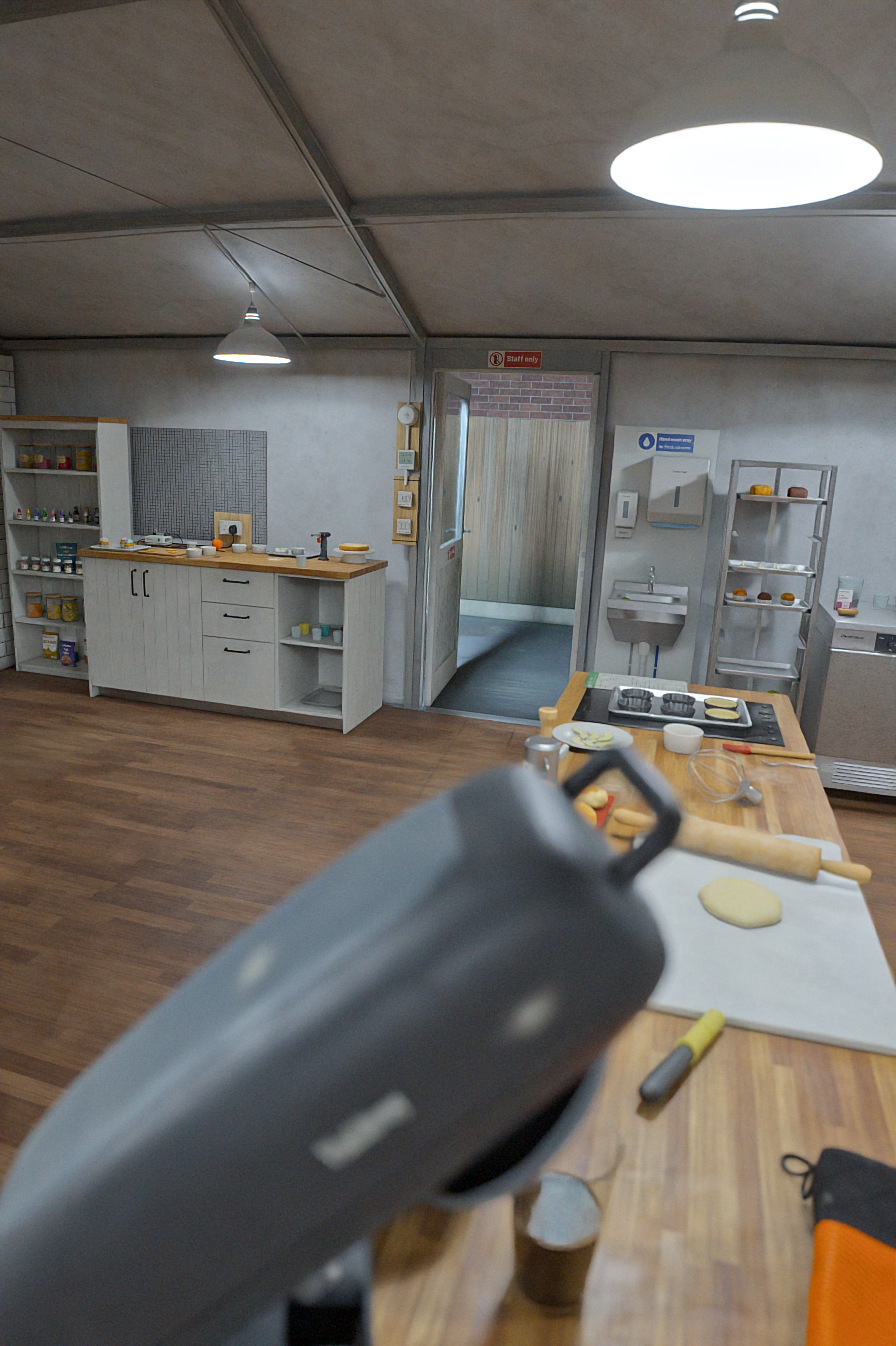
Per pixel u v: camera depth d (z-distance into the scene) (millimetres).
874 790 3950
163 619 4936
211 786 3959
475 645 7117
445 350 4720
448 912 301
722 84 1059
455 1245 699
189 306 4758
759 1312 645
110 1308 318
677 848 1437
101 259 4337
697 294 3925
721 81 1062
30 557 5698
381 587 5056
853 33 2365
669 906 1246
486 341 4665
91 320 5108
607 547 4656
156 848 3328
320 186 3371
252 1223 310
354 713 4859
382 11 2551
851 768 3957
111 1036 2252
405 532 4994
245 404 5193
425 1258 685
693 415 4488
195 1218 308
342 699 4746
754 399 4384
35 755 4227
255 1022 315
